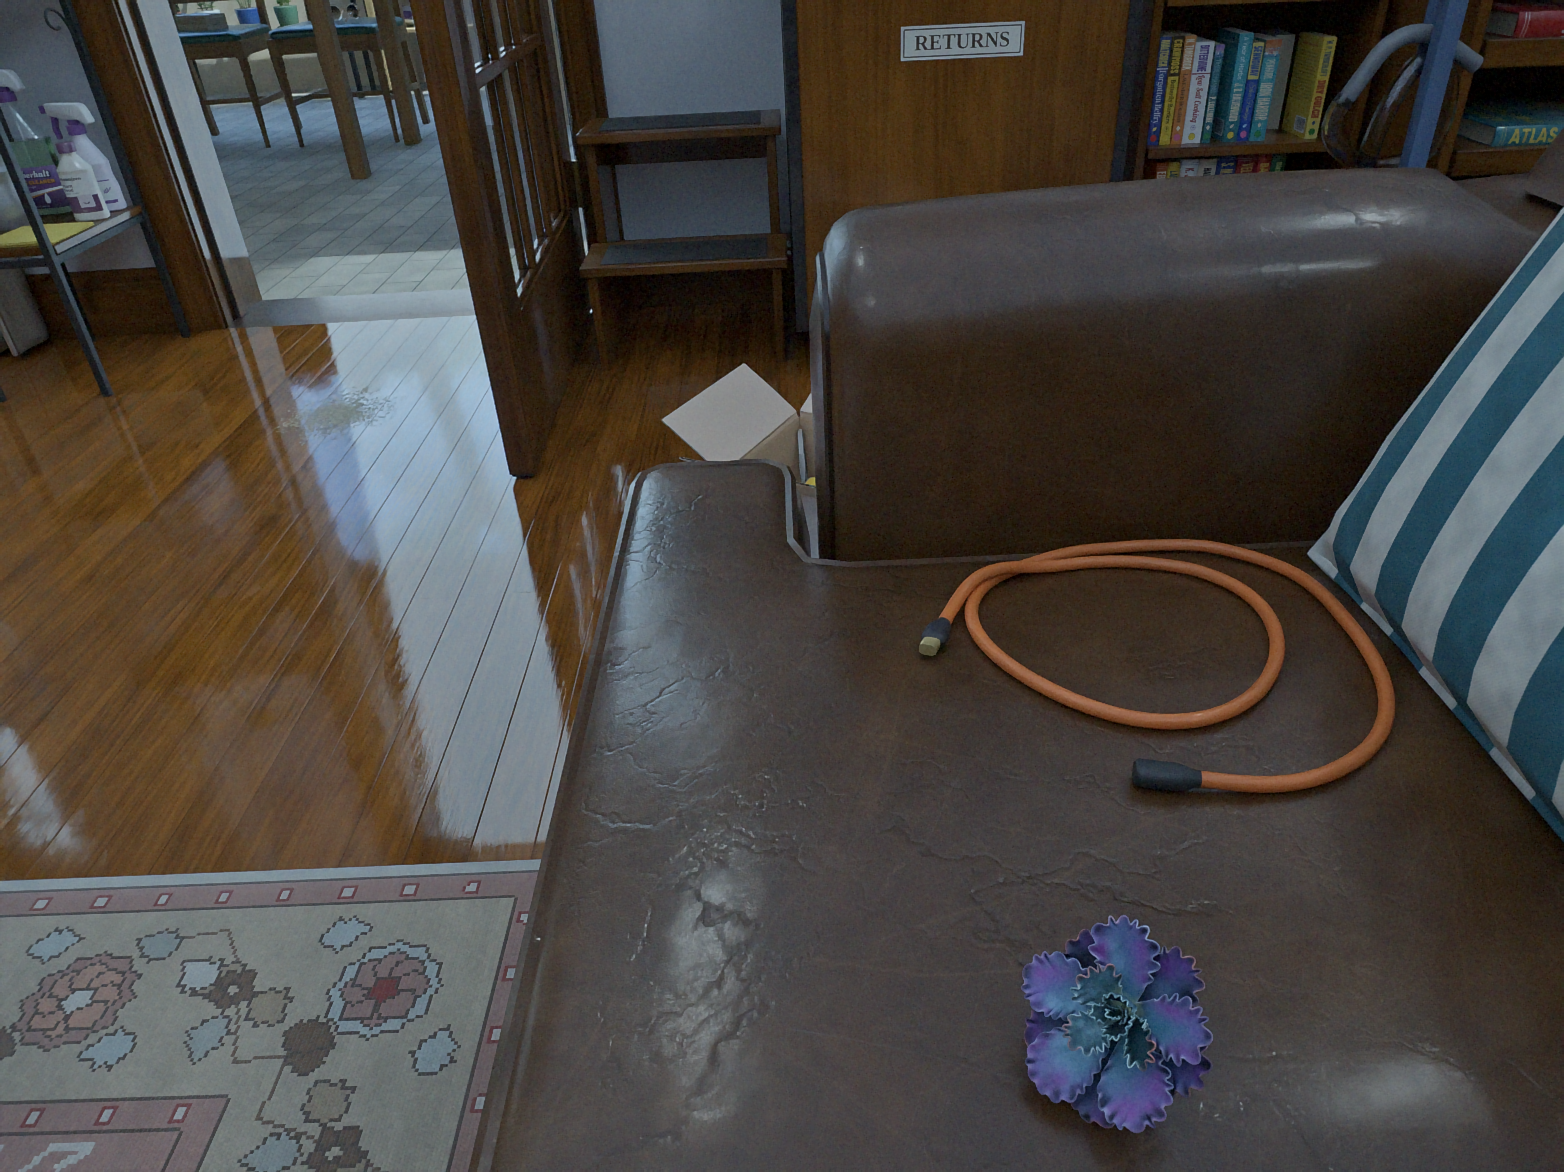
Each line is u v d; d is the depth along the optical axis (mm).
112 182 2177
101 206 2128
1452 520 460
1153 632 554
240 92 6132
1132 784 460
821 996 374
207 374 2196
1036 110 1746
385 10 4115
